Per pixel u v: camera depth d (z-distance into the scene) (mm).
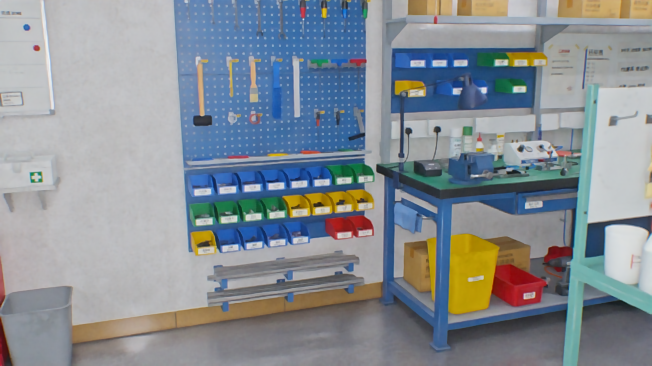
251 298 3102
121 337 3086
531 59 3375
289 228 3260
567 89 3694
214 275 3075
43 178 2649
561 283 3209
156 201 3025
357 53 3206
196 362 2826
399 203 3060
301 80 3132
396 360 2828
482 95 3127
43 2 2674
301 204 3232
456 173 2842
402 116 3047
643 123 1479
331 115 3225
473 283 2972
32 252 2876
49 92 2753
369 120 3329
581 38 3656
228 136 3061
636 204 1523
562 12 3465
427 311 3034
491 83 3497
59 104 2789
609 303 3457
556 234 3933
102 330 3052
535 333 3091
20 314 2593
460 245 3219
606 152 1457
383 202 3458
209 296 3139
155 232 3054
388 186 3331
